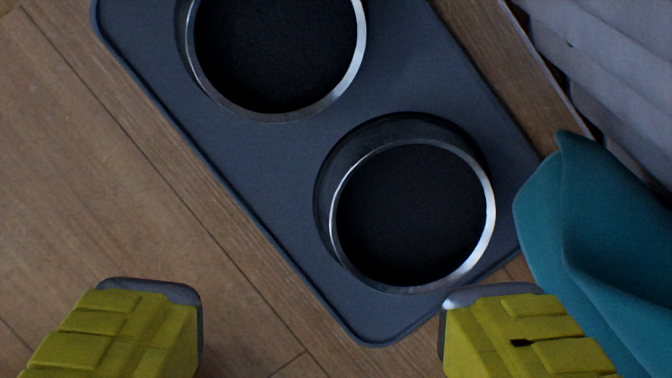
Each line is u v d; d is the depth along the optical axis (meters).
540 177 1.163
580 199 1.051
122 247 1.296
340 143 1.278
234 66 1.234
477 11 1.264
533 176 1.181
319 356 1.372
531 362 0.201
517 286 0.223
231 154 1.275
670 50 0.704
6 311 1.302
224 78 1.236
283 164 1.286
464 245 1.336
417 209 1.314
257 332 1.352
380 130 1.266
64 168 1.259
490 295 0.221
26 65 1.218
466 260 1.296
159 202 1.285
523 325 0.210
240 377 1.367
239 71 1.236
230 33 1.222
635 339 0.825
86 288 1.306
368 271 1.330
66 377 0.192
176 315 0.213
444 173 1.304
